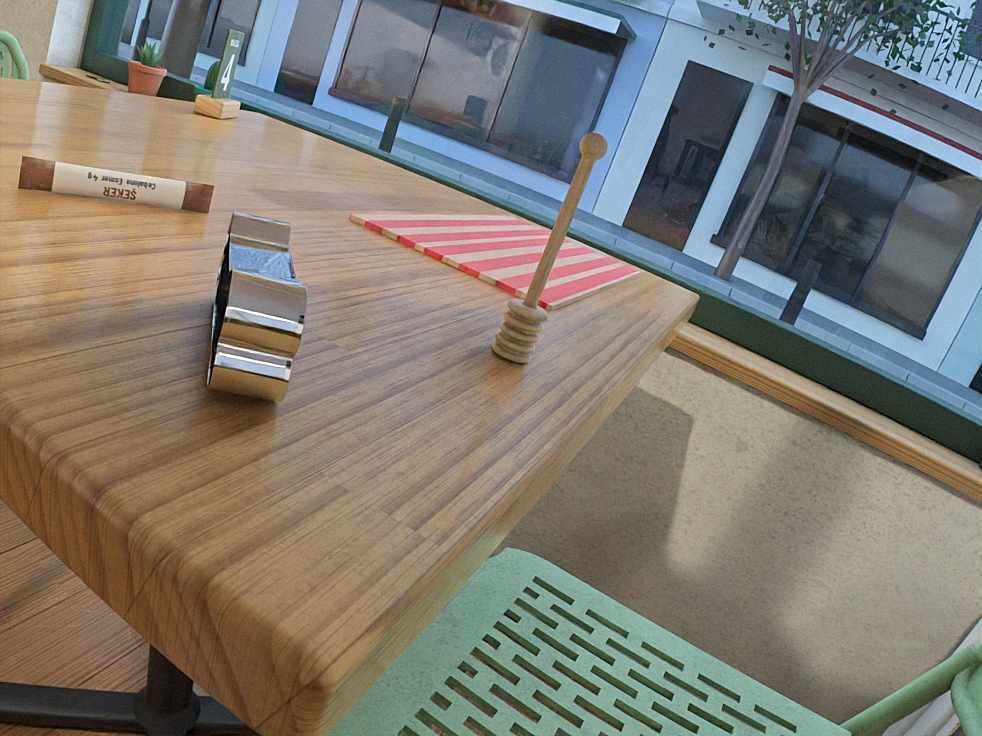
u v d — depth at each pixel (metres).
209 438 0.169
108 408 0.164
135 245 0.277
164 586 0.128
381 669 0.148
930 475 0.878
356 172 0.688
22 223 0.255
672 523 1.085
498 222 0.667
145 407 0.171
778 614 1.036
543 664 0.550
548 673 0.542
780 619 1.036
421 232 0.488
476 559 0.192
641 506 1.102
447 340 0.303
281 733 0.123
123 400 0.170
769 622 1.046
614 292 0.558
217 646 0.125
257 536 0.142
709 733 0.527
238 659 0.123
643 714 0.530
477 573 0.655
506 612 0.602
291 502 0.158
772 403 0.979
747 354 1.039
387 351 0.266
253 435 0.178
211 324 0.232
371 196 0.582
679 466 1.061
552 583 0.656
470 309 0.361
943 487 0.889
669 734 0.516
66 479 0.138
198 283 0.263
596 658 0.577
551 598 0.634
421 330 0.303
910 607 0.940
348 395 0.220
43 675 0.774
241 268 0.181
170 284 0.252
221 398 0.189
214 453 0.164
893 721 0.561
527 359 0.309
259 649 0.119
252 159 0.562
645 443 1.078
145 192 0.330
